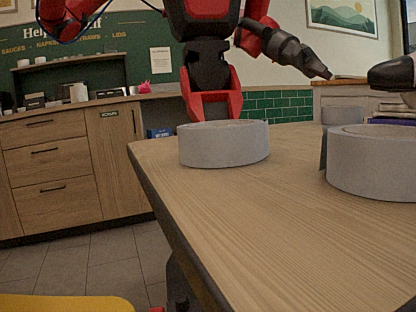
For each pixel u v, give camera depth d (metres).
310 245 0.139
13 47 1.719
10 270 1.382
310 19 2.627
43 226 1.643
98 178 1.713
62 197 1.651
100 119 1.626
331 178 0.225
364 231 0.147
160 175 0.297
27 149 1.494
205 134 0.298
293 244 0.142
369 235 0.142
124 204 1.822
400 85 0.368
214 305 0.110
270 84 2.658
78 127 1.587
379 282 0.104
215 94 0.780
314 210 0.181
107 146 1.685
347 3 2.744
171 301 0.861
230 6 0.723
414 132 0.226
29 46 1.770
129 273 1.375
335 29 2.772
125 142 1.722
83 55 1.961
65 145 1.583
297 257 0.130
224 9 0.714
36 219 1.615
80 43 1.924
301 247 0.138
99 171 1.705
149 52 2.151
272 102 2.708
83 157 1.644
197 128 0.305
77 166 1.643
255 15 0.891
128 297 1.189
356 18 2.842
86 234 1.837
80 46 1.931
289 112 2.811
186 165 0.327
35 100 1.766
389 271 0.110
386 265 0.114
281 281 0.114
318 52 2.768
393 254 0.121
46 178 1.584
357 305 0.094
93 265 1.454
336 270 0.116
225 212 0.189
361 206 0.180
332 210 0.178
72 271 1.396
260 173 0.276
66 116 1.542
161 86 2.263
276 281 0.114
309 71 0.661
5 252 1.589
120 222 1.922
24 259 1.509
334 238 0.143
